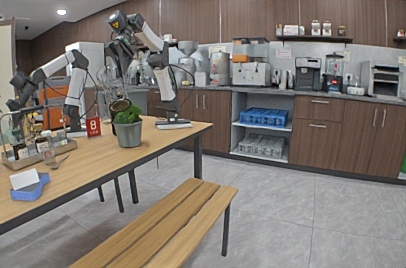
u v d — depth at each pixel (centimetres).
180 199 100.5
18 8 278.0
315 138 200.3
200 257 112.5
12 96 146.6
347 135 183.5
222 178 212.6
